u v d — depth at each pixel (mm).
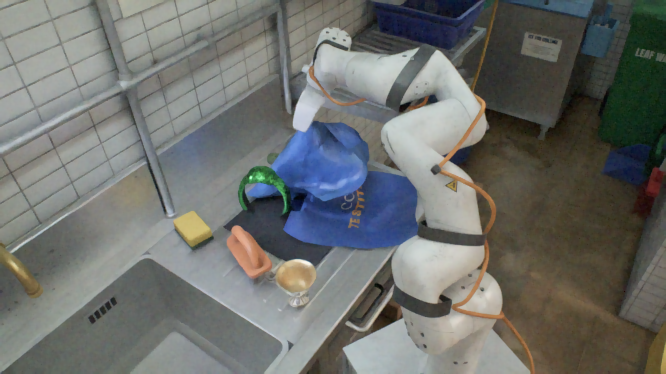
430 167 723
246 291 1194
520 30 2713
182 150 1352
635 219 2519
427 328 765
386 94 810
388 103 820
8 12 886
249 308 1156
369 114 1521
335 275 1225
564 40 2608
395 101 808
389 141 753
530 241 2423
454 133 768
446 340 771
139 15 1116
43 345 1109
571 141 3039
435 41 1859
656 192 2112
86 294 1191
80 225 1159
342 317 1132
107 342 1271
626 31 3071
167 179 1343
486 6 2121
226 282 1216
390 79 801
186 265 1259
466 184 720
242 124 1527
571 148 2985
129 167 1240
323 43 1070
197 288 1203
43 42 959
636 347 1974
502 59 2867
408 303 762
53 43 976
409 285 753
